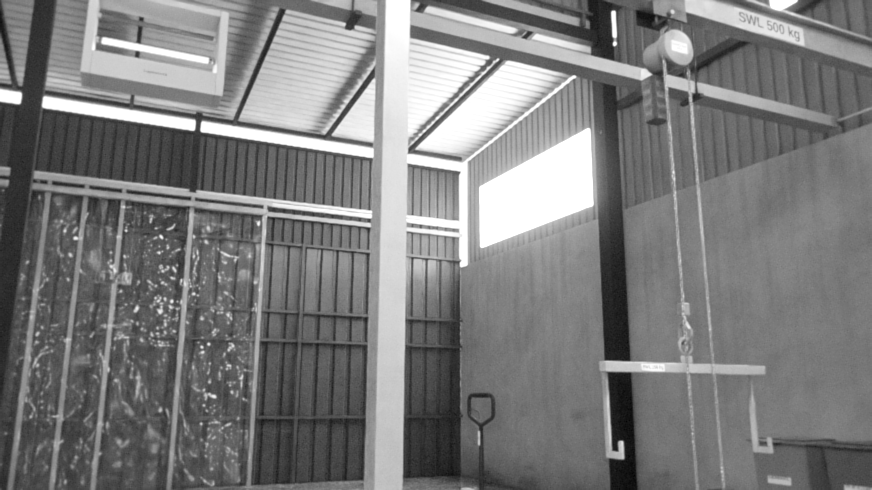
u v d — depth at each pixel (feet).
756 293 20.735
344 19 13.570
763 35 11.723
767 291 20.396
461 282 38.216
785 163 20.262
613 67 15.812
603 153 26.918
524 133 34.461
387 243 8.084
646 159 26.242
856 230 18.130
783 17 12.224
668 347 23.749
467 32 14.288
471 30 14.340
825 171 19.088
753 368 10.227
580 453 27.482
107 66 11.139
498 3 26.761
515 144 35.160
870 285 17.658
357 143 37.064
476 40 14.347
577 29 27.596
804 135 20.239
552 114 32.351
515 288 33.068
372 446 7.636
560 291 29.745
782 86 21.084
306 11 13.295
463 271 38.126
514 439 31.888
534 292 31.557
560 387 29.089
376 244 8.146
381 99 8.482
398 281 8.051
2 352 17.378
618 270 25.948
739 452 20.741
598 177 27.056
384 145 8.309
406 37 8.726
